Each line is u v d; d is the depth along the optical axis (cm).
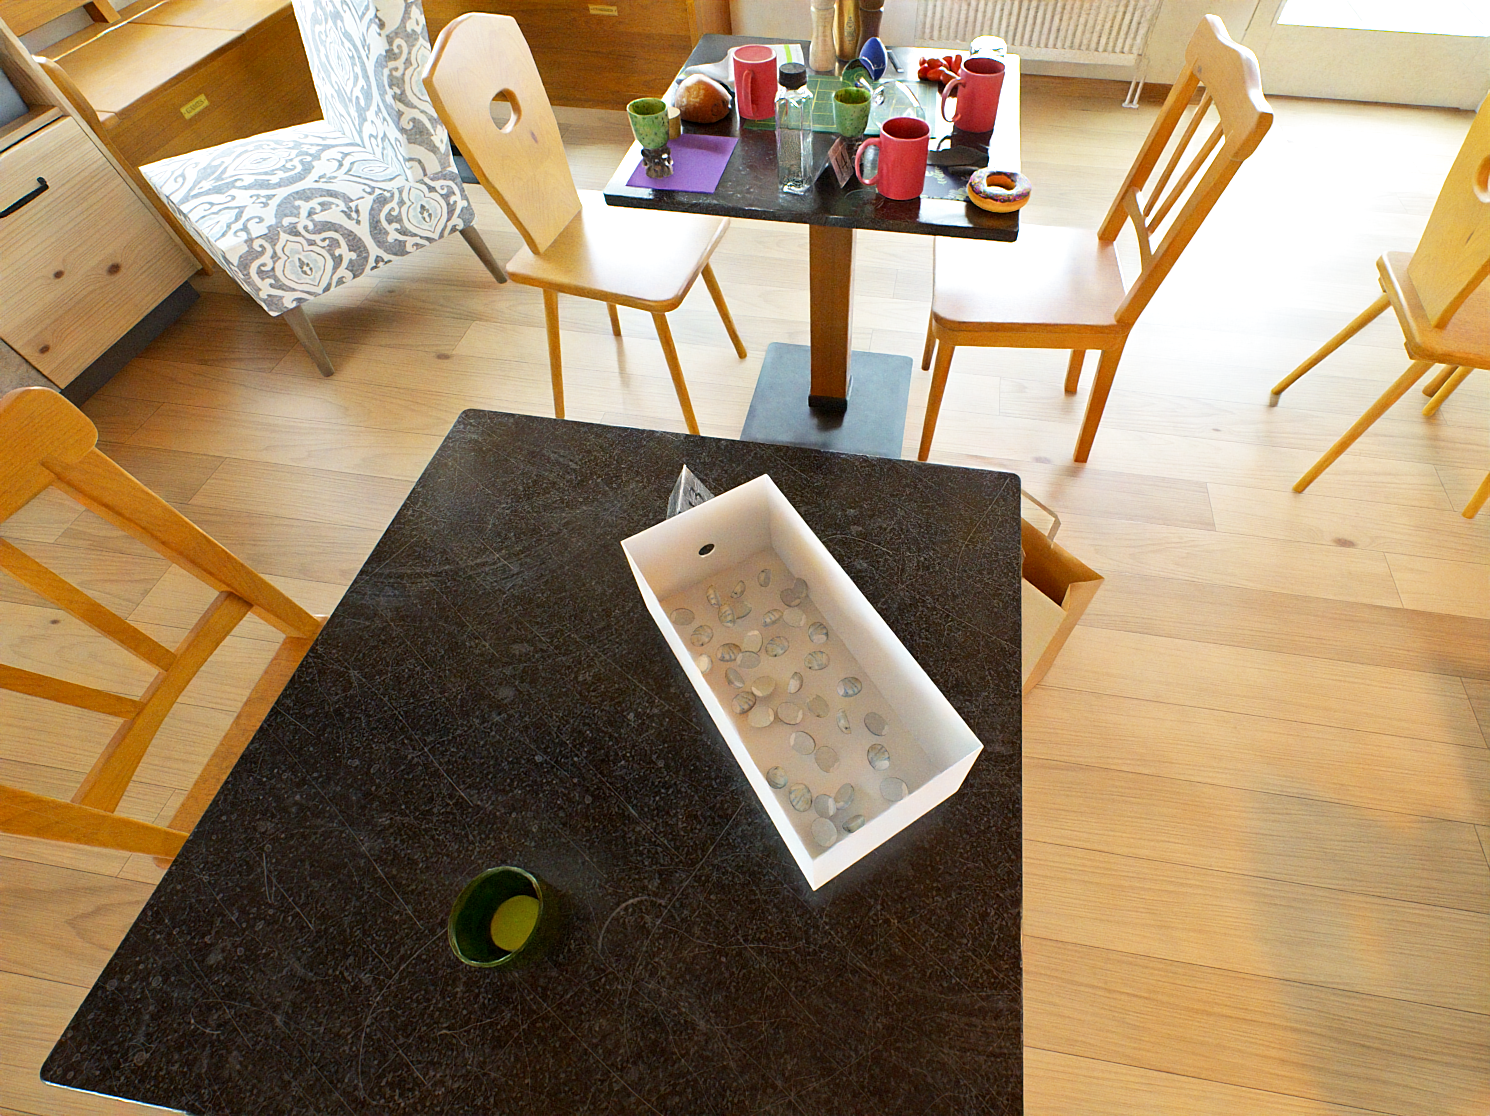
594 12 268.1
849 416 191.4
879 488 82.1
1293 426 192.4
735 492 66.8
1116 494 178.2
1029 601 117.5
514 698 66.9
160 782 135.7
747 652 67.4
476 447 85.4
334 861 58.6
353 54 178.6
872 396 195.9
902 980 54.0
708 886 57.7
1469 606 159.9
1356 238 245.0
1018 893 57.5
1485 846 130.3
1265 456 186.0
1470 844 130.5
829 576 64.8
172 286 206.8
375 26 167.2
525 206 152.6
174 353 207.0
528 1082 50.3
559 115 294.1
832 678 68.0
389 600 73.0
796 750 63.5
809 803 60.7
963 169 121.6
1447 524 173.3
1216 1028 114.1
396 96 176.8
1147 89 300.8
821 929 55.9
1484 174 134.9
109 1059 50.9
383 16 165.7
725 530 70.2
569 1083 50.2
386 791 61.9
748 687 67.4
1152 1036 113.4
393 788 62.0
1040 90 307.3
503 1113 49.3
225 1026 52.0
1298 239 244.4
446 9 275.1
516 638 70.6
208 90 223.2
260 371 202.7
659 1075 50.5
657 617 67.0
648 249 160.4
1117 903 124.5
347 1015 52.5
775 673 68.3
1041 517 173.9
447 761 63.4
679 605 72.6
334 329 213.7
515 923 54.1
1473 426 192.8
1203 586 162.6
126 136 202.4
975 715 66.2
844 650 69.8
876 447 184.9
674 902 57.0
